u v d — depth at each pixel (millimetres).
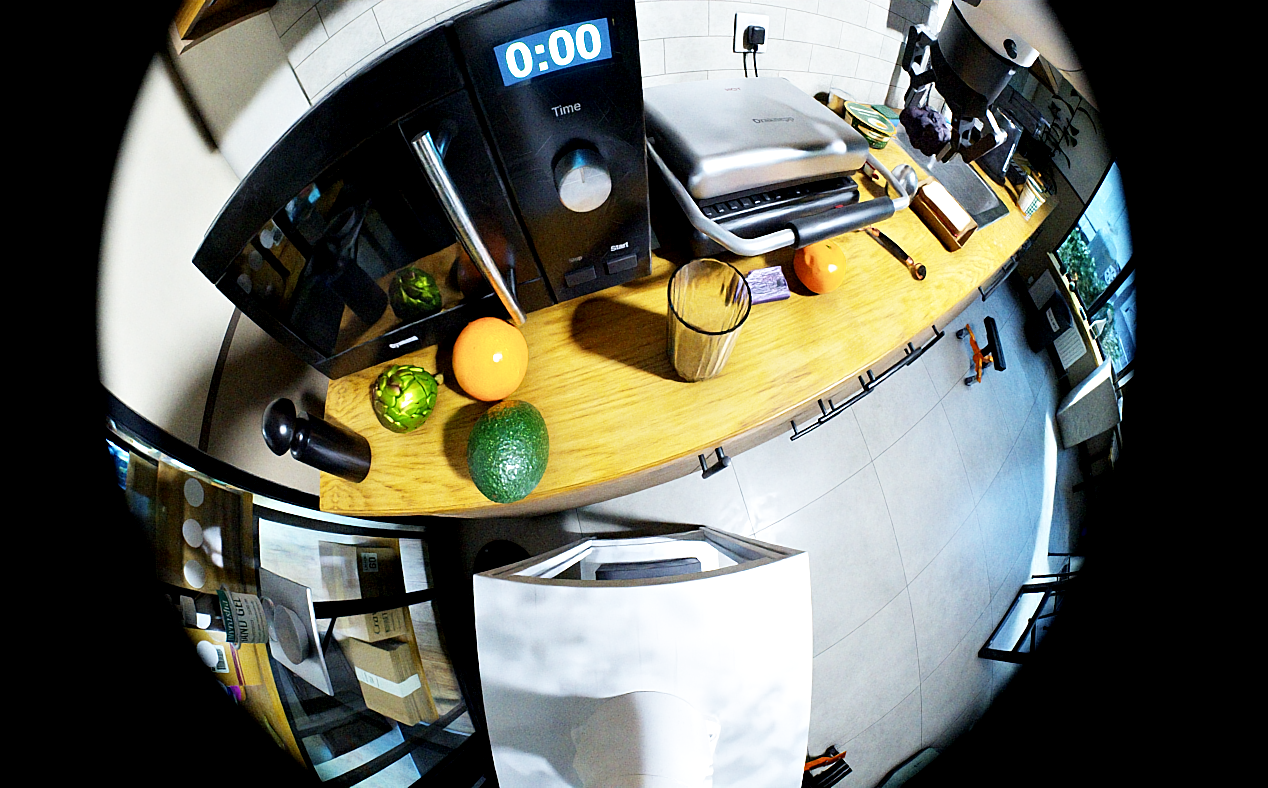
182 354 158
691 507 981
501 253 266
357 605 316
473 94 164
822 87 580
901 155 476
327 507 248
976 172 449
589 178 208
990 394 844
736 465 1032
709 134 292
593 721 181
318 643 126
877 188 417
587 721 187
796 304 325
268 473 315
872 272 332
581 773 103
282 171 124
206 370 215
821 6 400
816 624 649
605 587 294
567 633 263
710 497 989
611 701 204
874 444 948
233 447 243
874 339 287
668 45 478
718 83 370
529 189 225
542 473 233
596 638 258
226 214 109
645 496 1023
